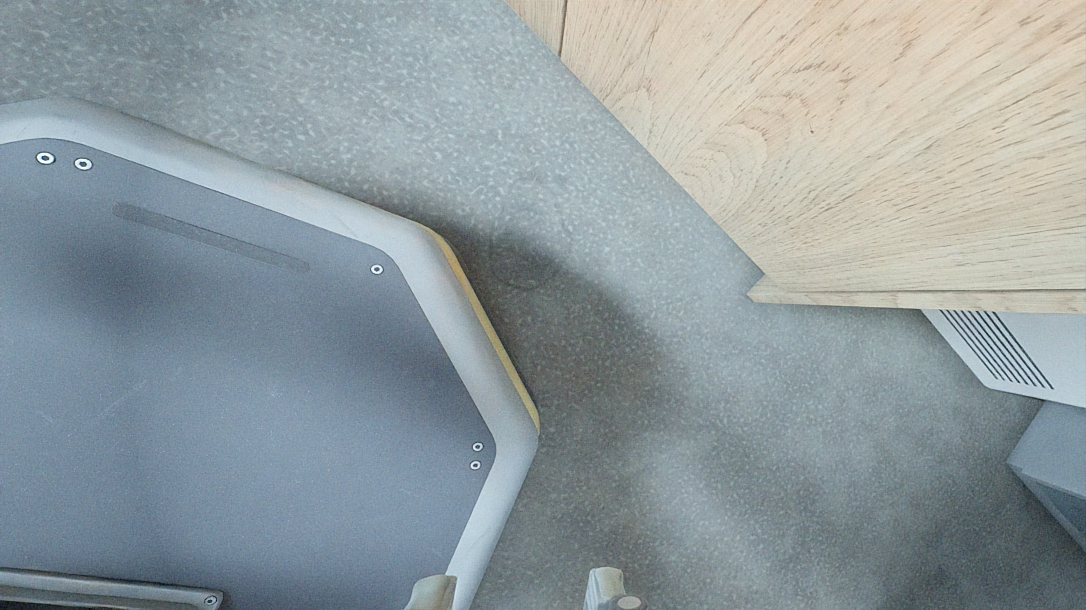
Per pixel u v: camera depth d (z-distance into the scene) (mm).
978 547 1123
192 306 406
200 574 414
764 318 887
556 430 752
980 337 933
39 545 376
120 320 390
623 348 788
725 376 860
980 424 1112
